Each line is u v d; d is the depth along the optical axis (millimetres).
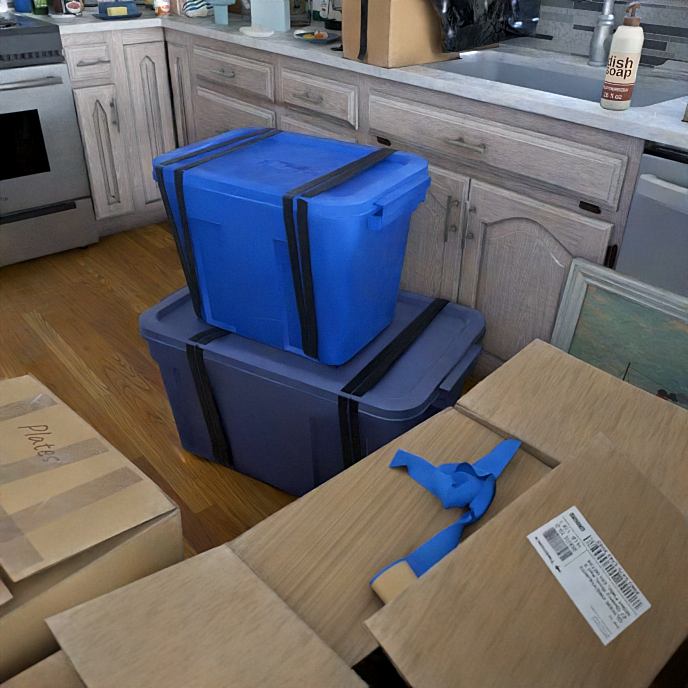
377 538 1017
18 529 942
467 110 1833
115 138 2974
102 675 751
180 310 1791
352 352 1579
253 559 972
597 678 801
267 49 2381
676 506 1049
